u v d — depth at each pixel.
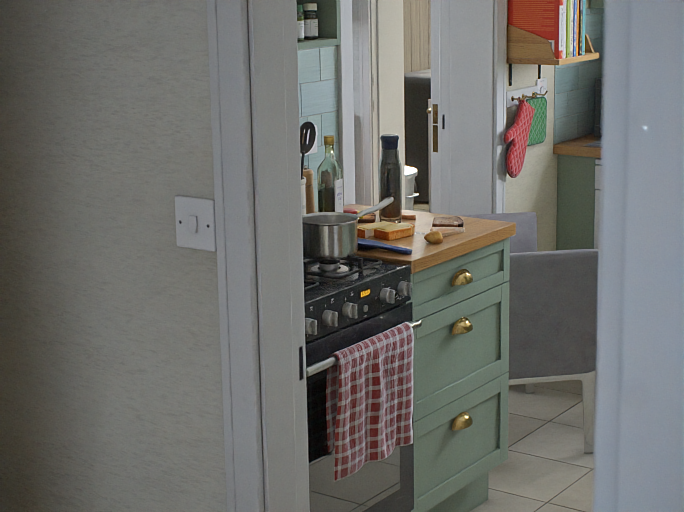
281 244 2.192
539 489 4.398
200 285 2.240
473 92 5.170
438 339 3.837
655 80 0.552
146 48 2.208
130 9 2.212
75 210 2.381
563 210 5.660
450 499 4.129
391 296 3.509
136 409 2.388
